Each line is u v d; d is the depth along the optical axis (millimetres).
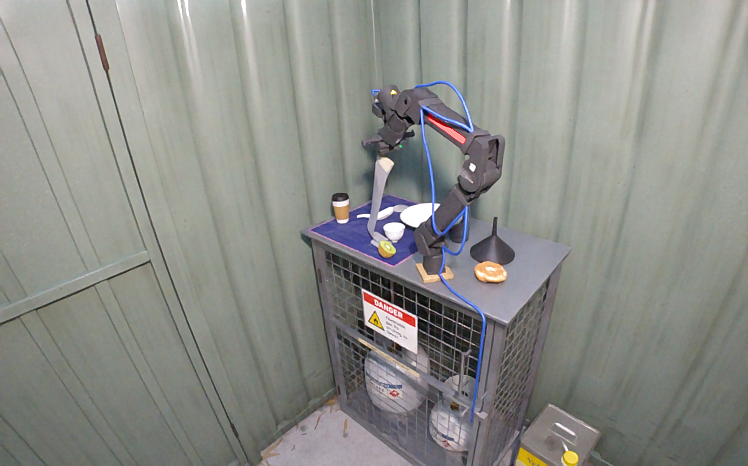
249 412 1528
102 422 1047
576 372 1417
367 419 1725
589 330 1314
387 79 1486
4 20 672
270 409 1628
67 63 770
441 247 1036
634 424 1284
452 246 1232
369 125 1575
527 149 1208
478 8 1122
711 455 1112
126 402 1106
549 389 1515
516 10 1067
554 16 983
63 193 832
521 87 1138
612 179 1065
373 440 1713
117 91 848
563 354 1405
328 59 1324
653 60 878
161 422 1221
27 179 777
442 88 1335
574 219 1186
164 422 1230
